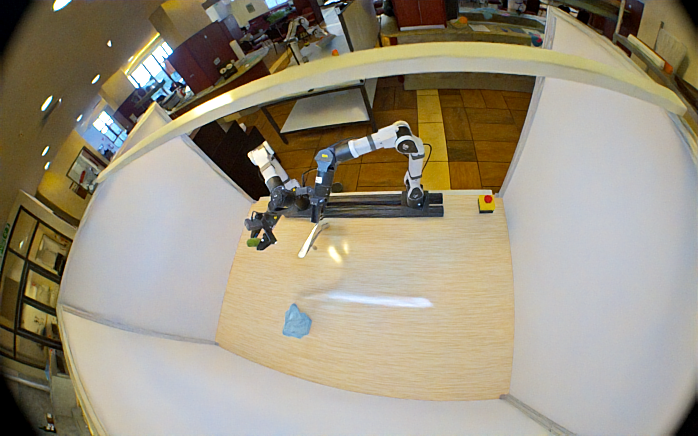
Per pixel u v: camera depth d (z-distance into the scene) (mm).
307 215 1167
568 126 375
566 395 263
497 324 727
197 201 983
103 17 659
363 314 903
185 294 873
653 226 142
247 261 1189
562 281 423
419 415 513
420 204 1005
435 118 2508
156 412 211
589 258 319
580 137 334
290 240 1177
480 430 357
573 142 366
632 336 145
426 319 826
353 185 2332
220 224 1136
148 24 2037
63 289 301
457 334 760
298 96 2235
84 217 418
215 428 261
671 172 98
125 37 1639
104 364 238
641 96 88
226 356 837
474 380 648
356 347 841
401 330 831
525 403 429
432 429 406
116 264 550
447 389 662
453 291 848
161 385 321
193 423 243
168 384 345
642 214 168
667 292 95
